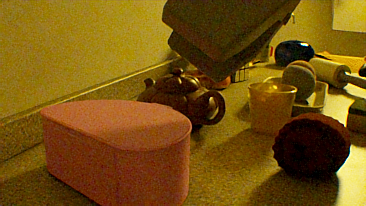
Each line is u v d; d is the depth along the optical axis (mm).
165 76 464
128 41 607
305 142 300
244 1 265
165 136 259
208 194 294
